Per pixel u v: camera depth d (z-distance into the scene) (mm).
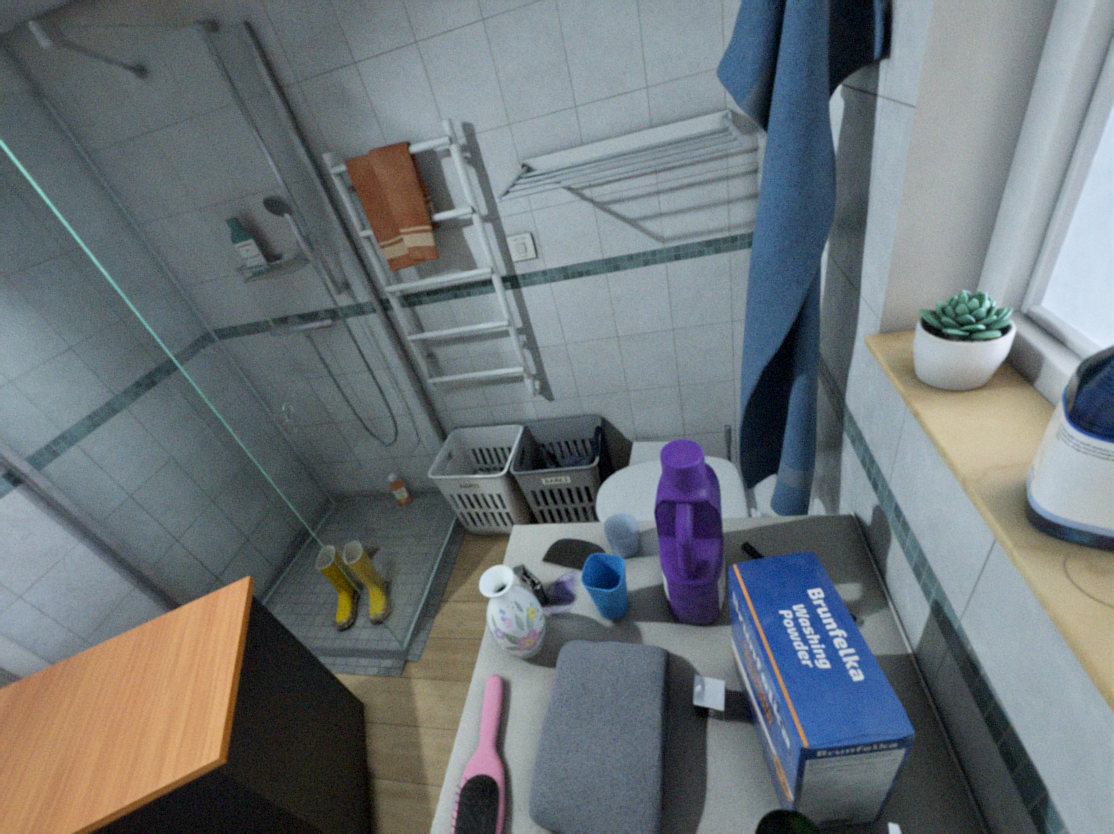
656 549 882
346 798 1359
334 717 1486
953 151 530
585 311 1781
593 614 812
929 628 601
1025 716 431
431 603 1983
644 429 2070
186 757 955
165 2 1400
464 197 1601
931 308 634
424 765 1518
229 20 1402
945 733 578
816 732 420
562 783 596
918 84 502
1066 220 500
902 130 545
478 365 2005
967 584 504
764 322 754
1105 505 355
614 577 804
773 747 522
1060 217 499
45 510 1529
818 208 655
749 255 1569
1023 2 453
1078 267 499
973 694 513
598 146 1433
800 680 454
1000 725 469
